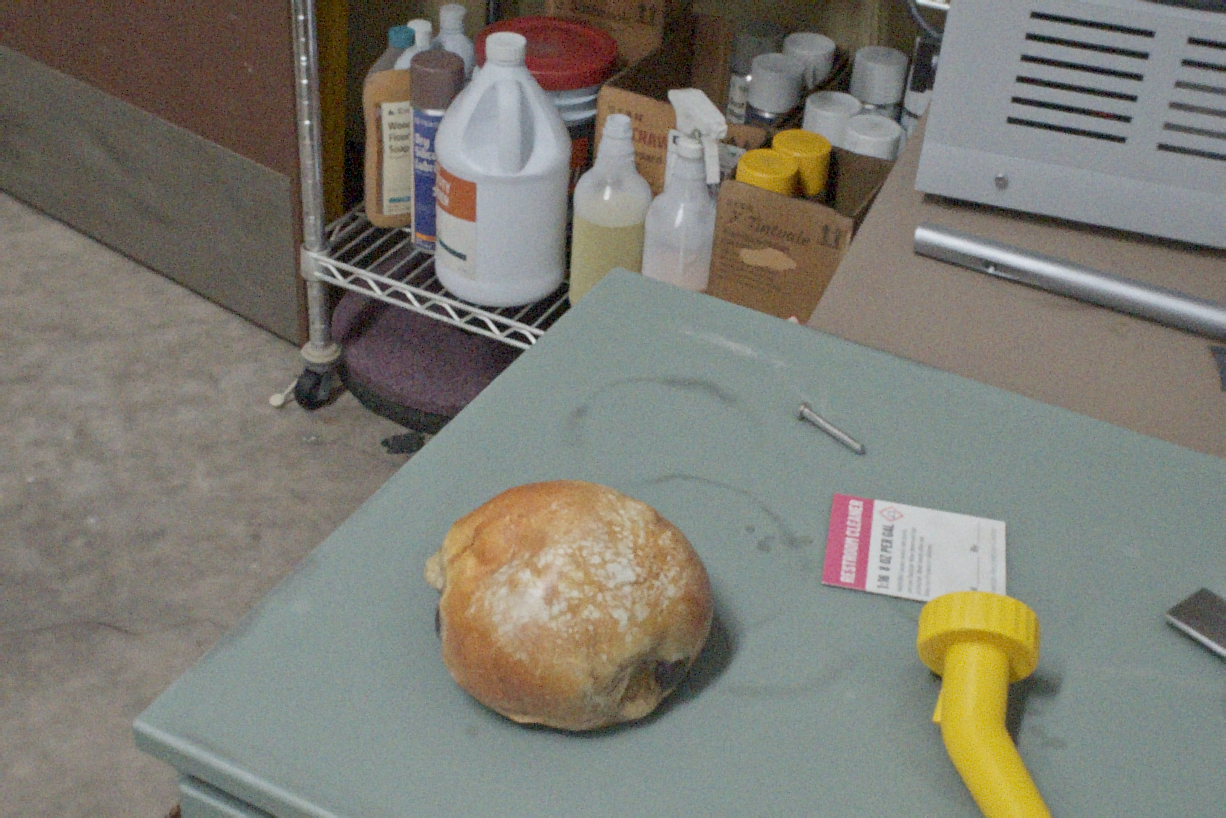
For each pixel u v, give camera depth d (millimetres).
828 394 738
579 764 545
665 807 532
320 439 1997
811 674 588
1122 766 560
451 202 1785
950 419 727
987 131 1084
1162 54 1023
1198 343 1005
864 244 1081
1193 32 1010
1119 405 942
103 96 2163
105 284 2259
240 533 1842
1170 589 640
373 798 528
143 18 2034
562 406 716
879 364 761
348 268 1901
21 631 1690
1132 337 1005
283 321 2138
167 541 1822
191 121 2068
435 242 1928
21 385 2050
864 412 728
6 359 2094
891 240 1088
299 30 1761
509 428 700
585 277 1889
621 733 558
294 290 2092
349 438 2002
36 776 1533
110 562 1787
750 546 645
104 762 1552
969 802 542
